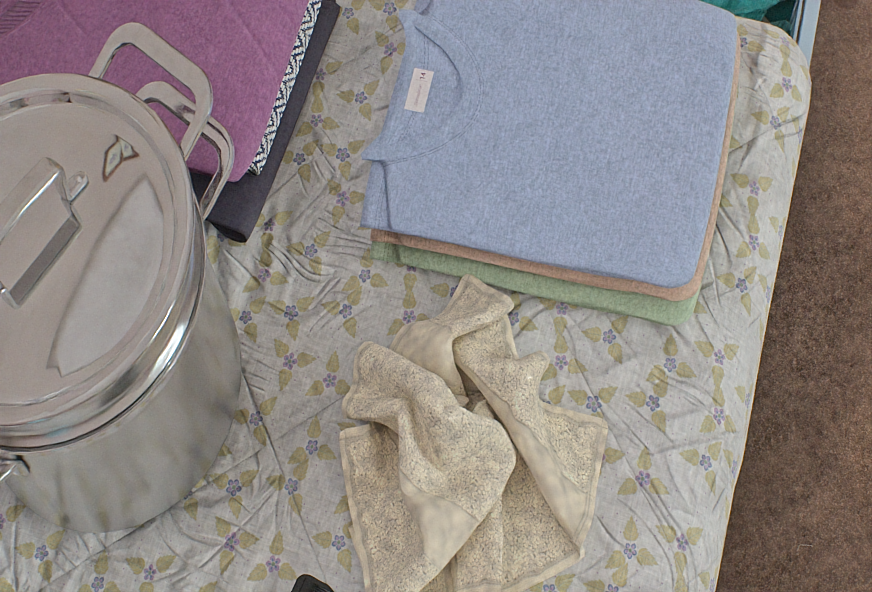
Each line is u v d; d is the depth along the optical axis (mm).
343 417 1125
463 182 1164
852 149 1843
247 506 1132
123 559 1126
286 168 1251
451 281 1190
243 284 1210
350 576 1102
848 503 1666
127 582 1118
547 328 1165
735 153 1209
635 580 1078
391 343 1173
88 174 1018
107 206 1006
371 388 1125
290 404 1162
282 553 1114
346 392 1161
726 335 1153
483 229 1142
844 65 1893
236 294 1207
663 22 1198
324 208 1231
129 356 954
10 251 996
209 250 1227
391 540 1096
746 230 1186
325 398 1161
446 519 1059
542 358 1116
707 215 1128
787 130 1232
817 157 1844
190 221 991
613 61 1195
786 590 1634
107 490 1062
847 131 1854
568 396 1140
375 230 1181
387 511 1105
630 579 1079
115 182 1015
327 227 1223
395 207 1161
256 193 1214
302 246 1218
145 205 1008
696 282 1128
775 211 1208
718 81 1173
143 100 1104
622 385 1139
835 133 1855
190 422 1073
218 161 1076
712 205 1155
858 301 1762
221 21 1212
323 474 1136
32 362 968
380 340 1176
